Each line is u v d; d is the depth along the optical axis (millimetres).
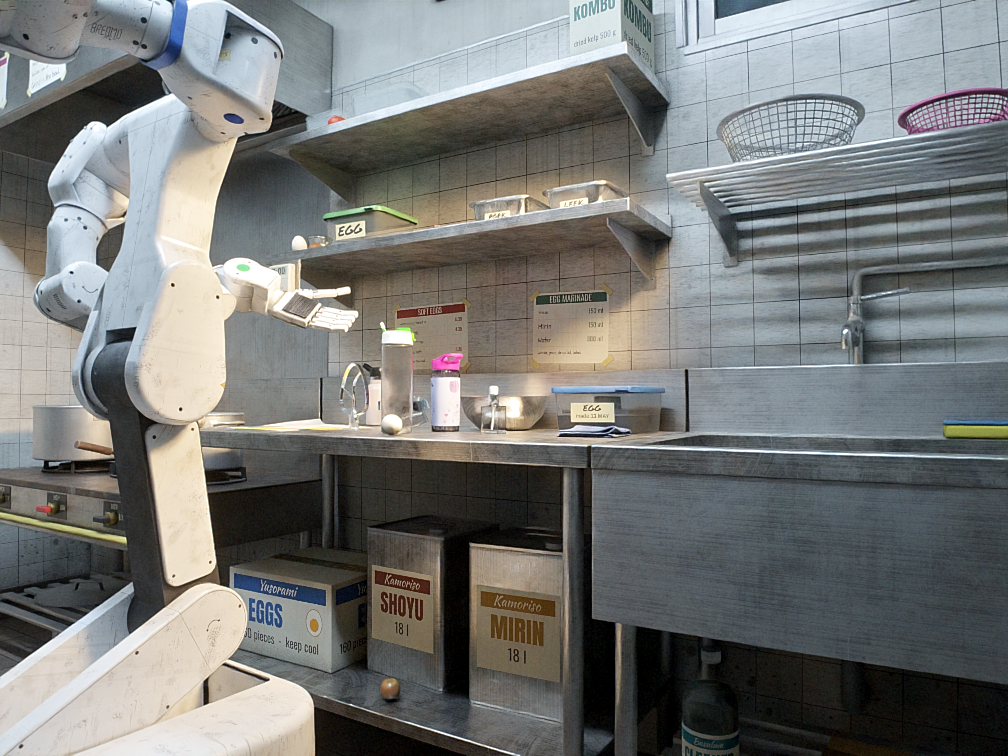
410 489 2115
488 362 1984
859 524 956
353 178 2269
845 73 1521
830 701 1499
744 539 1035
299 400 2324
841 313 1514
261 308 1522
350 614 1692
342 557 1931
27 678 1039
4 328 2753
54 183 1254
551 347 1880
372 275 2220
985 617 875
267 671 1642
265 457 2403
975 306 1383
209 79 960
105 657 1019
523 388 1888
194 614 1109
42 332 2879
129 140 1211
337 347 2289
